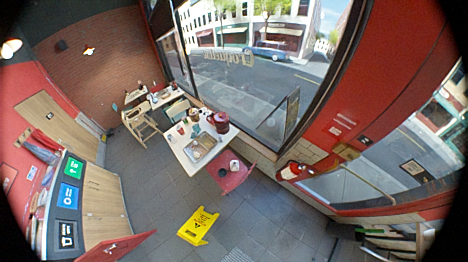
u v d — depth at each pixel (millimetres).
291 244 605
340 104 308
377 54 120
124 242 305
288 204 986
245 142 1162
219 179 958
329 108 357
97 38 904
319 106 447
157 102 1597
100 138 1553
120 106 2050
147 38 1808
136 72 2052
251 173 1374
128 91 2094
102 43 1047
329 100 341
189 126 1154
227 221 907
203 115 1285
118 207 713
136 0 1047
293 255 499
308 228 695
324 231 599
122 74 1771
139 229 671
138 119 1482
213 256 584
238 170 1025
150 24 1447
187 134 1068
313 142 515
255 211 981
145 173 1312
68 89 760
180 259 511
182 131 1018
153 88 2057
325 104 364
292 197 1041
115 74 1621
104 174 853
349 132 314
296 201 990
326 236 543
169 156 1590
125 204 867
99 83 1369
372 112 204
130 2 987
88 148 1049
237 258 565
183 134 1054
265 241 691
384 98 150
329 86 367
